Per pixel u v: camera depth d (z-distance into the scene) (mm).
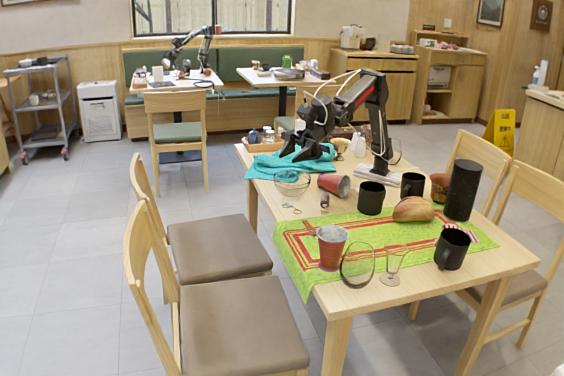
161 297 2012
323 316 1931
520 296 1434
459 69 4662
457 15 4863
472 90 4856
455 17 4868
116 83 3946
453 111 4913
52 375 1529
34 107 3299
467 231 1280
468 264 1131
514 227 2725
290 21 4431
